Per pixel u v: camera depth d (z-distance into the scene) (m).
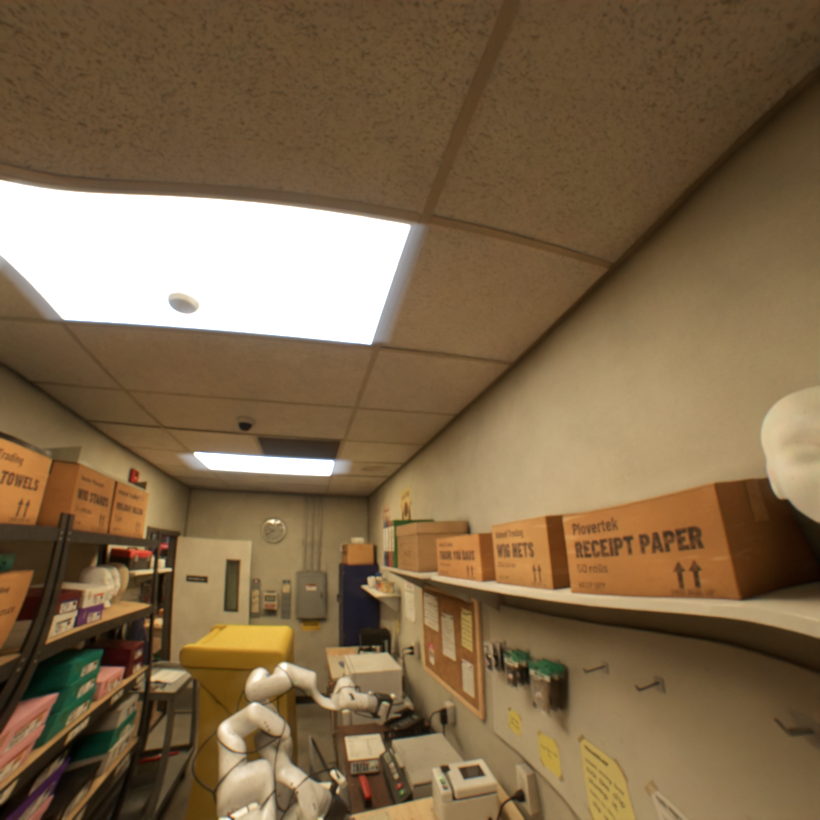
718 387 0.641
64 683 1.259
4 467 0.978
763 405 0.545
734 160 0.592
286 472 3.382
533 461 1.307
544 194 0.742
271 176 0.684
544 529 0.819
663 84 0.499
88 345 1.215
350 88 0.529
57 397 1.663
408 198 0.757
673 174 0.656
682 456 0.717
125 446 2.553
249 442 2.456
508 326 1.236
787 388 0.505
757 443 0.550
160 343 1.246
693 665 0.580
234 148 0.614
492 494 1.587
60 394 1.629
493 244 0.888
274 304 1.086
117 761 1.590
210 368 1.444
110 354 1.290
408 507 2.903
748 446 0.567
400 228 0.837
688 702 0.576
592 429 1.022
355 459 2.933
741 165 0.580
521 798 0.954
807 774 0.451
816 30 0.459
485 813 0.948
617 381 0.937
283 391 1.680
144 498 2.148
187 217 0.755
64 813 1.357
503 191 0.740
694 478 0.679
